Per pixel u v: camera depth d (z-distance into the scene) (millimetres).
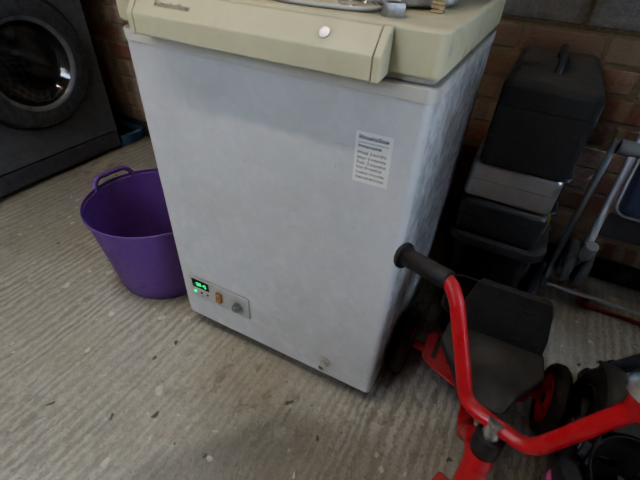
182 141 788
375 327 831
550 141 875
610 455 519
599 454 521
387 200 646
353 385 989
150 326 1162
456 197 1522
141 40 693
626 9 1023
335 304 849
